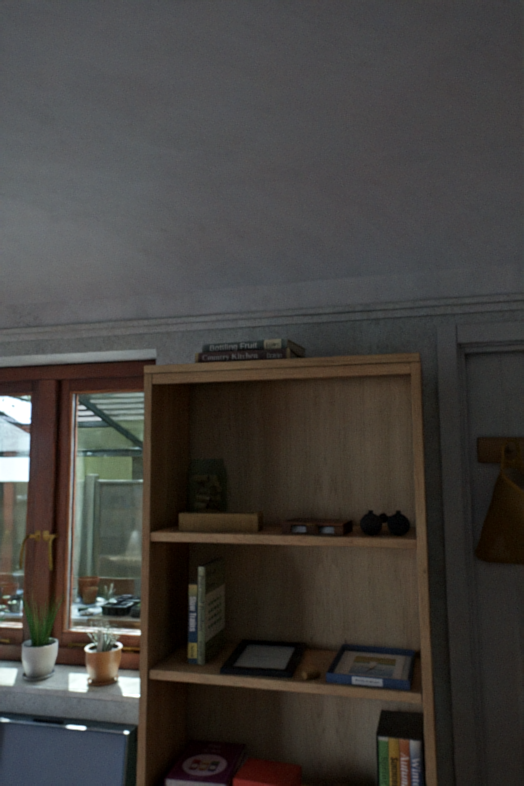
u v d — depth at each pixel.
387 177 1.539
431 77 1.176
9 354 2.172
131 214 1.743
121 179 1.582
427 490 1.772
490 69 1.156
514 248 1.727
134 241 1.855
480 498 1.777
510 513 1.606
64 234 1.853
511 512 1.603
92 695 1.955
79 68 1.143
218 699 1.850
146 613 1.641
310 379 1.858
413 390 1.521
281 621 1.825
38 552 2.290
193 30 1.044
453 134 1.377
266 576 1.849
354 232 1.736
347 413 1.834
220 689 1.852
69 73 1.158
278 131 1.359
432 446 1.780
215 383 1.941
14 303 2.184
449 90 1.218
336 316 1.878
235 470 1.905
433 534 1.756
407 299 1.839
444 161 1.476
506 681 1.716
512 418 1.784
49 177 1.576
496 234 1.692
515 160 1.463
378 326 1.853
